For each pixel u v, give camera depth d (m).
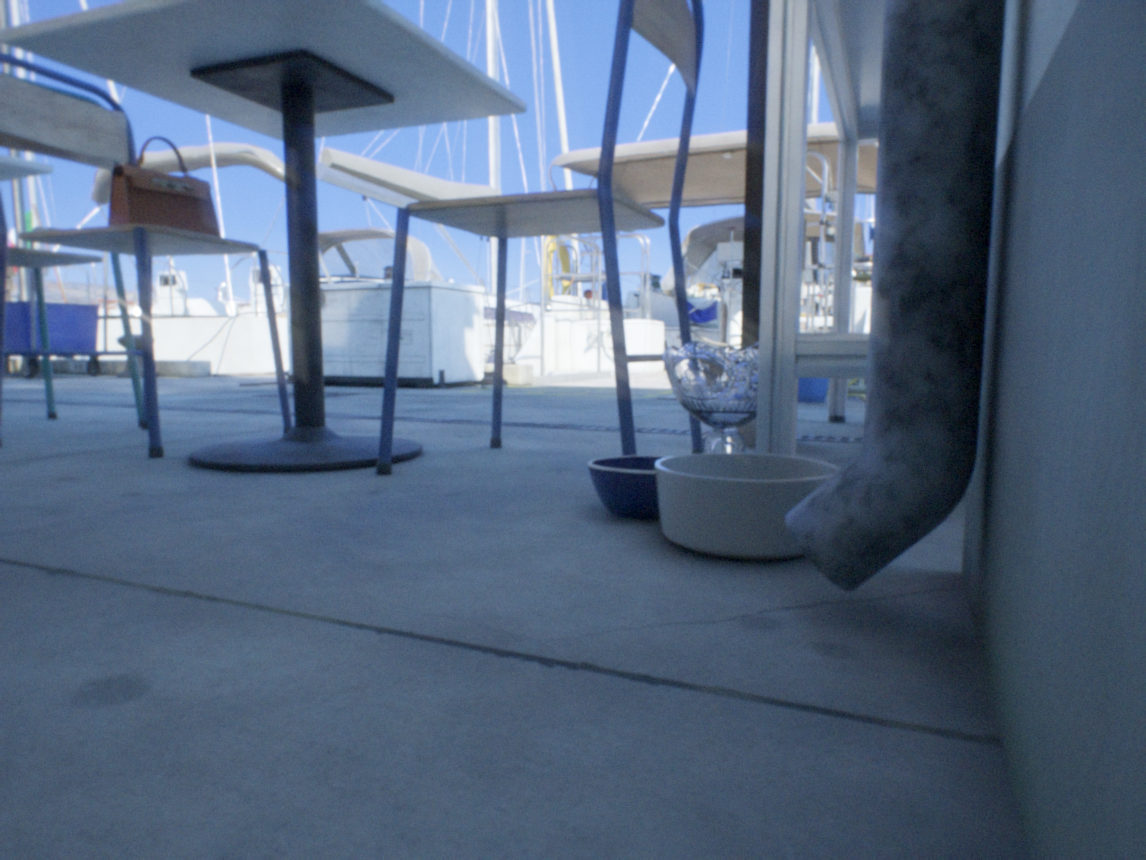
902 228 0.544
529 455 1.540
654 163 7.098
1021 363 0.424
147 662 0.524
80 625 0.594
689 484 0.776
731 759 0.403
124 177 1.577
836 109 1.847
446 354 4.049
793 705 0.464
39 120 1.699
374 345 4.077
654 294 7.821
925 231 0.534
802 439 1.803
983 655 0.519
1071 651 0.270
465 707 0.460
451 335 4.084
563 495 1.123
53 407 2.276
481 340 4.374
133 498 1.092
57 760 0.400
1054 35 0.393
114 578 0.715
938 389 0.541
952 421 0.545
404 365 4.014
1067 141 0.326
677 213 1.427
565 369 6.562
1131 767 0.197
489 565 0.760
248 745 0.415
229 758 0.402
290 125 1.428
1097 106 0.274
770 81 1.000
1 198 1.581
